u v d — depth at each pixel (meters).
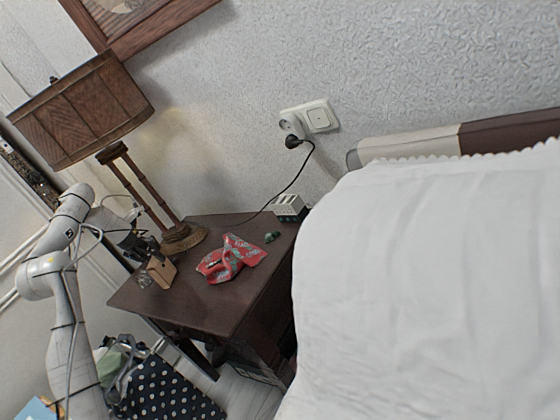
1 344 1.404
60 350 0.820
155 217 1.473
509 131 0.725
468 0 0.708
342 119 1.025
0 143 1.397
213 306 1.113
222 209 1.618
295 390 0.718
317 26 0.888
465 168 0.675
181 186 1.659
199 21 1.042
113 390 1.386
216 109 1.237
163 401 1.366
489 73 0.773
